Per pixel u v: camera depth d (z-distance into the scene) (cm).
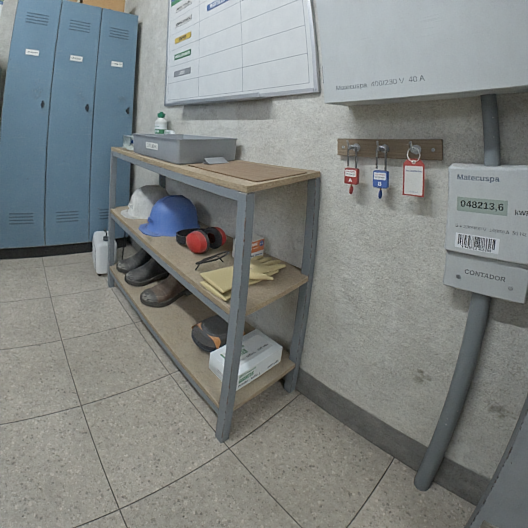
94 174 178.1
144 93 196.6
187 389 66.6
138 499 31.3
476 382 27.5
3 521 21.5
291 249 79.7
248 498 30.7
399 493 23.0
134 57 204.5
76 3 186.8
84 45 186.3
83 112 180.2
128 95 198.2
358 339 53.2
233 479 35.8
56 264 148.8
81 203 170.7
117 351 83.7
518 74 29.5
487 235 33.1
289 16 92.4
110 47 195.9
